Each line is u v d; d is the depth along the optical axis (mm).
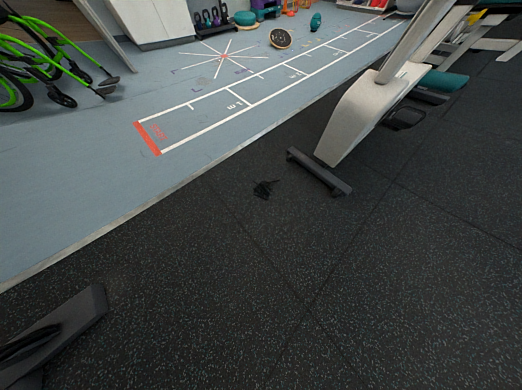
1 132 1118
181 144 1112
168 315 599
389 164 1034
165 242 739
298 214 828
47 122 1194
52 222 794
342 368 539
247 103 1427
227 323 586
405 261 716
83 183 916
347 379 529
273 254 716
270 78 1707
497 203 889
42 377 543
